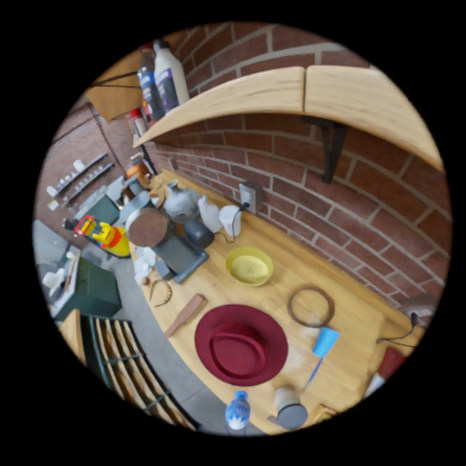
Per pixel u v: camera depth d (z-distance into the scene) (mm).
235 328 301
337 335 234
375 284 257
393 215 147
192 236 459
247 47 92
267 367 243
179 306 406
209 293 442
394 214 144
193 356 276
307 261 473
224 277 481
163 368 637
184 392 482
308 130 190
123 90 227
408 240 129
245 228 627
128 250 1455
